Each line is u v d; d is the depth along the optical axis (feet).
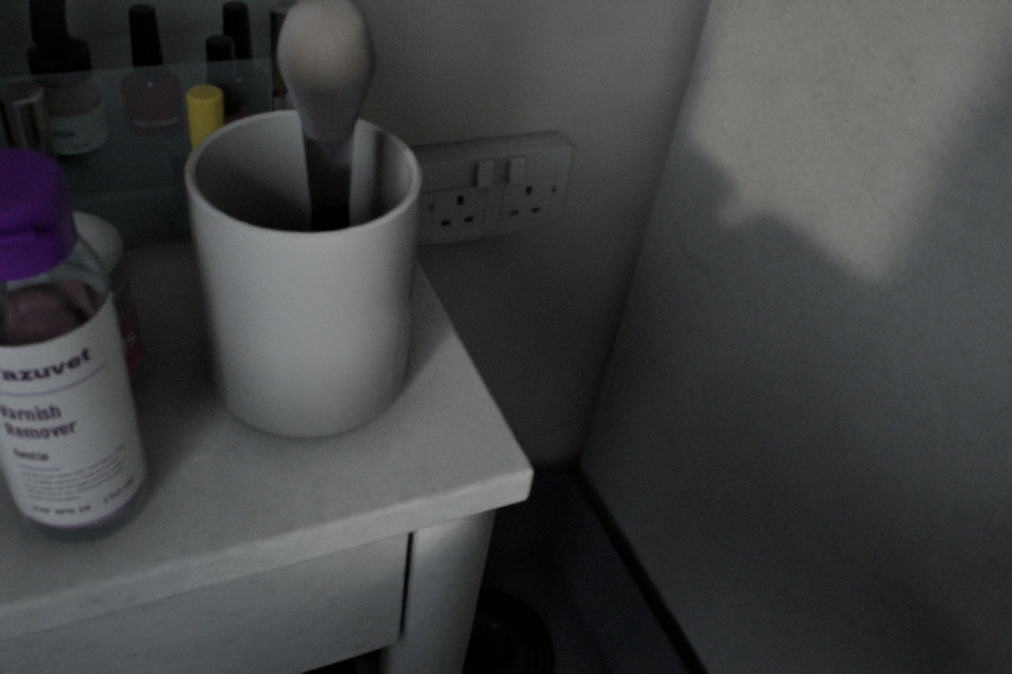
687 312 2.942
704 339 2.882
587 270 3.188
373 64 0.875
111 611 1.016
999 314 1.877
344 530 1.099
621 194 3.009
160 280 1.365
